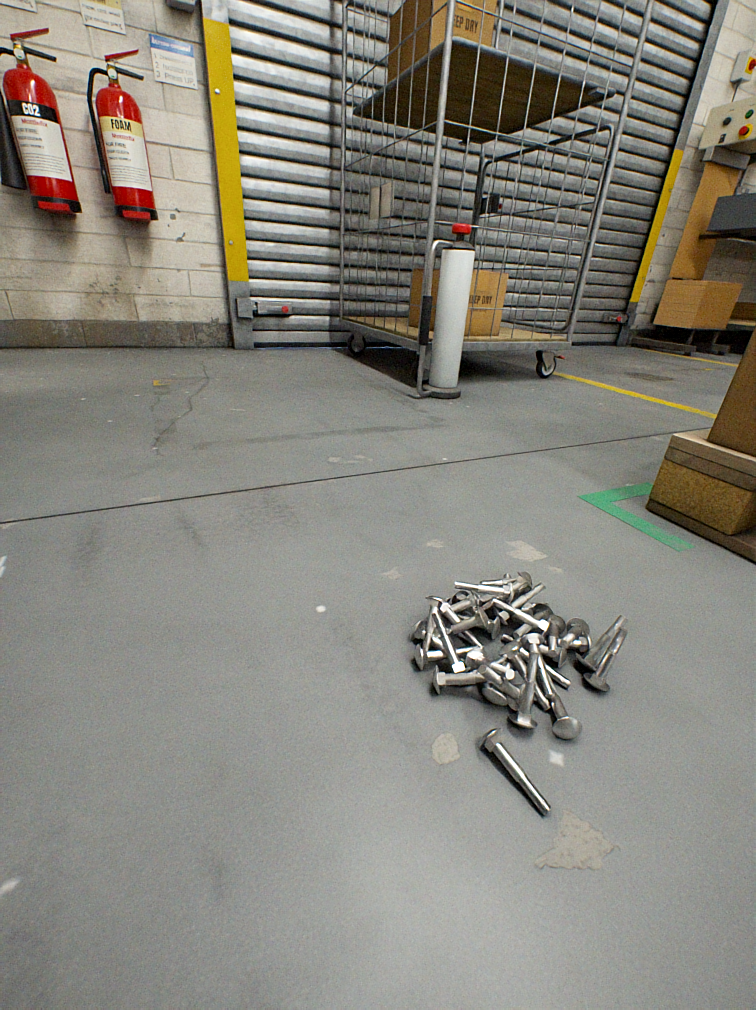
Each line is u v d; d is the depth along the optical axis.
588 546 0.662
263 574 0.556
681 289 2.871
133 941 0.249
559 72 1.317
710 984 0.246
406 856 0.293
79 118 1.598
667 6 2.268
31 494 0.708
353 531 0.662
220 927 0.256
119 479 0.775
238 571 0.559
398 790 0.330
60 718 0.367
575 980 0.245
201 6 1.554
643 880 0.288
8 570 0.535
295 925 0.259
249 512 0.696
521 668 0.405
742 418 0.645
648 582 0.588
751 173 3.087
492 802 0.327
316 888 0.275
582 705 0.408
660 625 0.513
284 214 1.951
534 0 1.995
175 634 0.457
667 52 2.373
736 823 0.323
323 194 1.982
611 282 2.915
